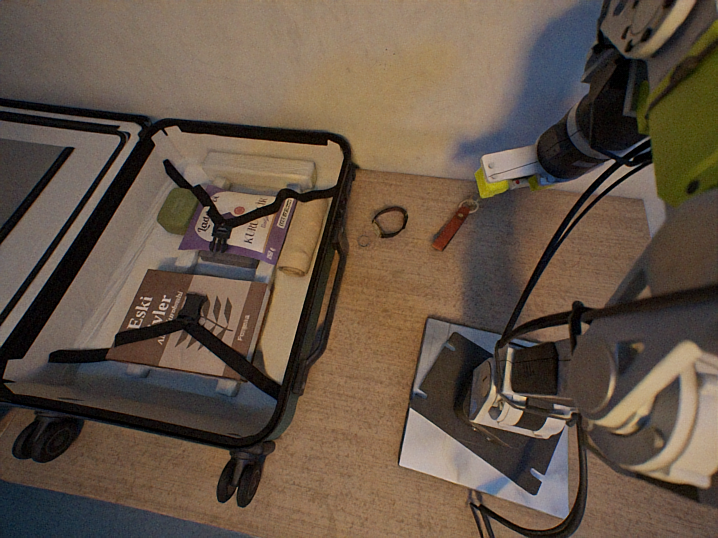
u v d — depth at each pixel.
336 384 0.502
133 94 0.622
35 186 0.568
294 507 0.437
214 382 0.506
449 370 0.477
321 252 0.481
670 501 0.422
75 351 0.513
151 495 0.452
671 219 0.134
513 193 0.635
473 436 0.439
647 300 0.136
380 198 0.646
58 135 0.622
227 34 0.485
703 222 0.120
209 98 0.596
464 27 0.420
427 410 0.455
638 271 0.149
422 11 0.413
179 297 0.517
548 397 0.244
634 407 0.144
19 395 0.416
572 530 0.310
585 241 0.583
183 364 0.472
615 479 0.433
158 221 0.594
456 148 0.595
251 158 0.642
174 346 0.484
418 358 0.512
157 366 0.472
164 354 0.479
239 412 0.482
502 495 0.417
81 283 0.514
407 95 0.519
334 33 0.455
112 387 0.506
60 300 0.487
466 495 0.433
